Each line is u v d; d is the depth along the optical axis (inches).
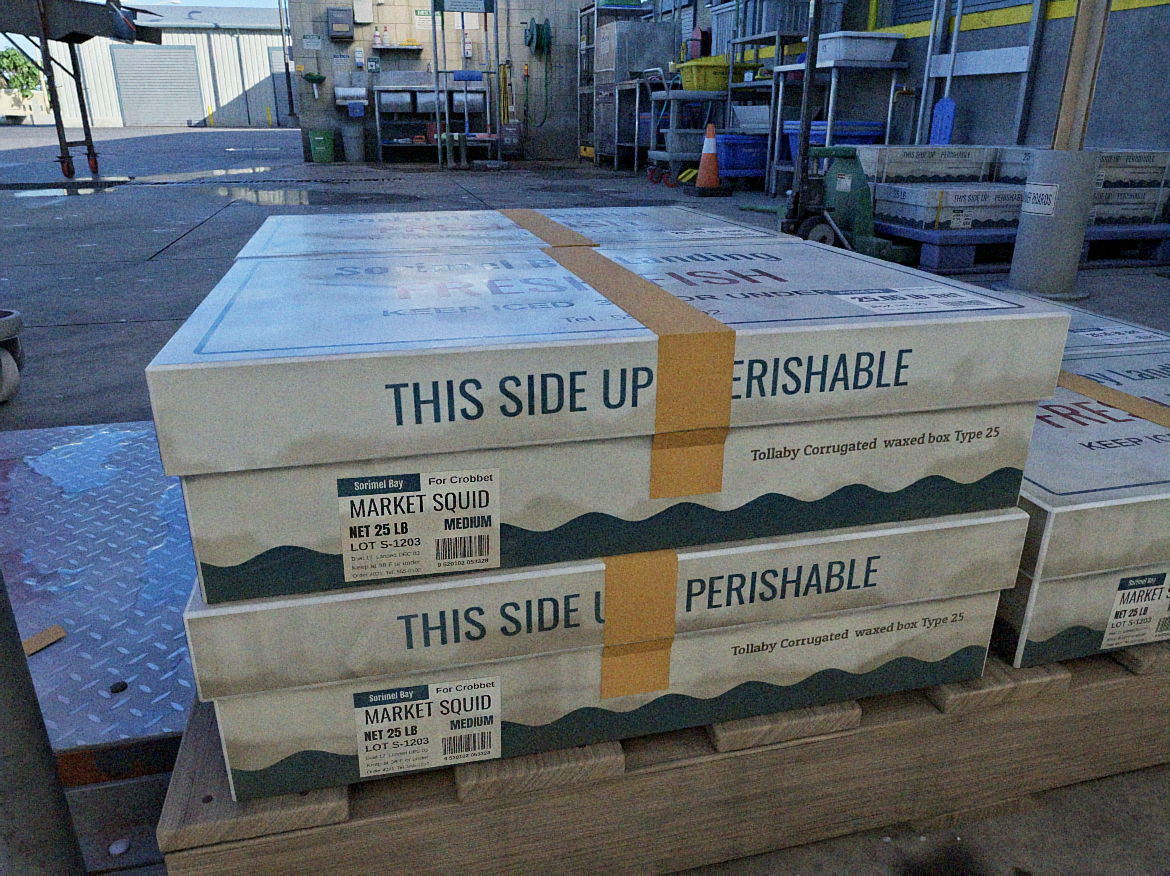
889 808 25.93
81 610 32.65
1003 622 26.19
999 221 128.13
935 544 22.82
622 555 20.97
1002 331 21.16
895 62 201.63
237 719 19.87
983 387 21.62
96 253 139.00
